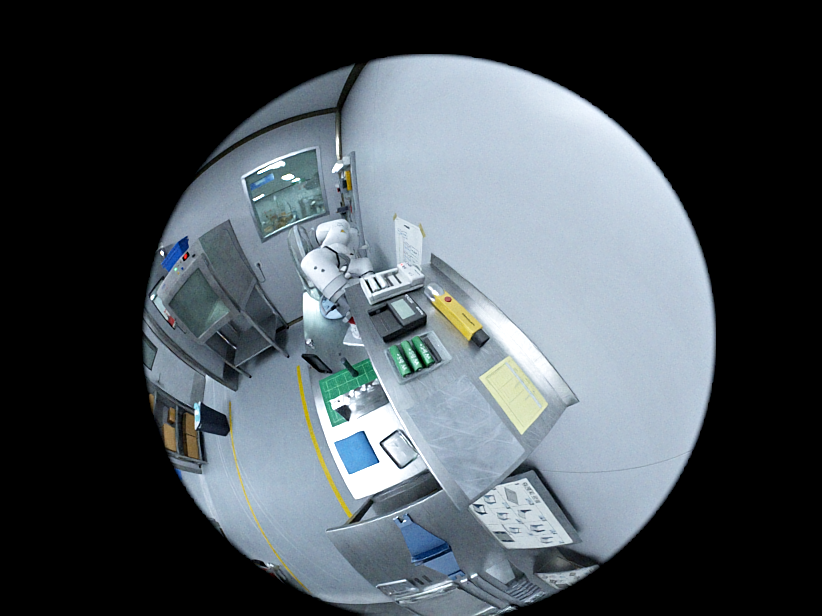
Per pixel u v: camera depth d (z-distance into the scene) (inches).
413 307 10.91
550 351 8.50
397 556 9.23
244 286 33.44
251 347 46.75
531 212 5.78
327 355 29.09
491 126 3.47
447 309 11.01
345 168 26.84
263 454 32.65
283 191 155.06
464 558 9.09
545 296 7.55
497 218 7.71
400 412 7.78
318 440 42.65
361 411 23.48
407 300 11.29
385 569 6.87
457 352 10.10
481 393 8.62
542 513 8.35
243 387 46.12
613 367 4.78
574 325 6.50
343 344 30.88
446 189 9.47
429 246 15.44
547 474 11.07
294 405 48.19
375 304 12.11
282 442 38.47
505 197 6.42
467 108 3.02
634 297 3.08
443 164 8.01
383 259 31.65
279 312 62.16
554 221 5.04
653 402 2.38
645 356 2.99
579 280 5.39
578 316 6.12
